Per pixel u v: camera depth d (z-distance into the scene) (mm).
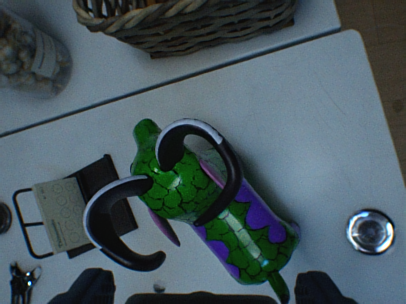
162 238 425
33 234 478
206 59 428
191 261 413
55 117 489
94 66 473
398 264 352
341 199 372
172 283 417
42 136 487
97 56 473
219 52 424
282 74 401
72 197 441
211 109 421
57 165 476
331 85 385
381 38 1149
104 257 445
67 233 416
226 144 202
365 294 358
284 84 399
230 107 415
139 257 216
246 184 296
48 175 479
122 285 435
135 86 453
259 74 408
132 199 440
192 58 434
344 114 379
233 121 412
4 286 485
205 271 407
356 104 376
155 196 239
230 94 416
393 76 1129
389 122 1121
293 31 402
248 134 406
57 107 484
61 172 473
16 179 494
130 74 456
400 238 354
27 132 495
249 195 289
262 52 414
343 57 384
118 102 458
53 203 421
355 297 361
